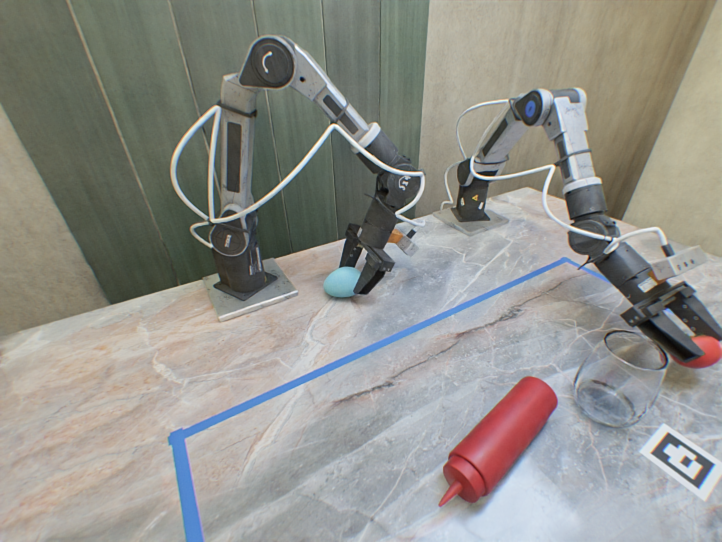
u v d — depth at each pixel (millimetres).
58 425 463
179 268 875
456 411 486
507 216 1016
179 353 569
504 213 1033
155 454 432
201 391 509
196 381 524
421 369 546
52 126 633
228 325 625
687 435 459
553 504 390
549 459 432
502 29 1049
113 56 631
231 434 455
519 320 643
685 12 1498
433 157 1145
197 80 713
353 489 401
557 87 1299
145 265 830
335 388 516
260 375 534
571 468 423
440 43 964
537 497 396
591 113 1488
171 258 854
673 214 2000
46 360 555
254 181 871
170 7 644
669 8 1426
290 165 899
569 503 391
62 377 528
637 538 364
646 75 1570
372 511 383
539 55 1177
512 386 521
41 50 582
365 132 545
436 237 906
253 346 584
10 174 638
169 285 883
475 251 848
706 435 459
